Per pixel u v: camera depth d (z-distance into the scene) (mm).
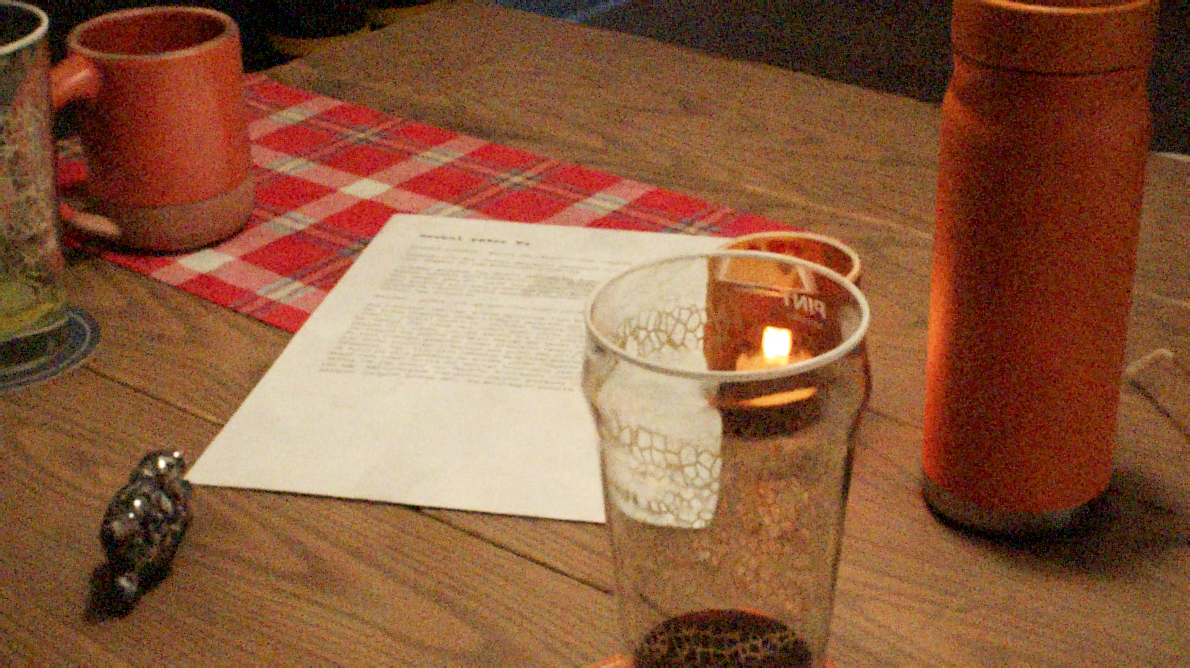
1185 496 779
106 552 726
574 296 951
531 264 986
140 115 967
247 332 928
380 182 1089
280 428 843
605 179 1086
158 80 960
